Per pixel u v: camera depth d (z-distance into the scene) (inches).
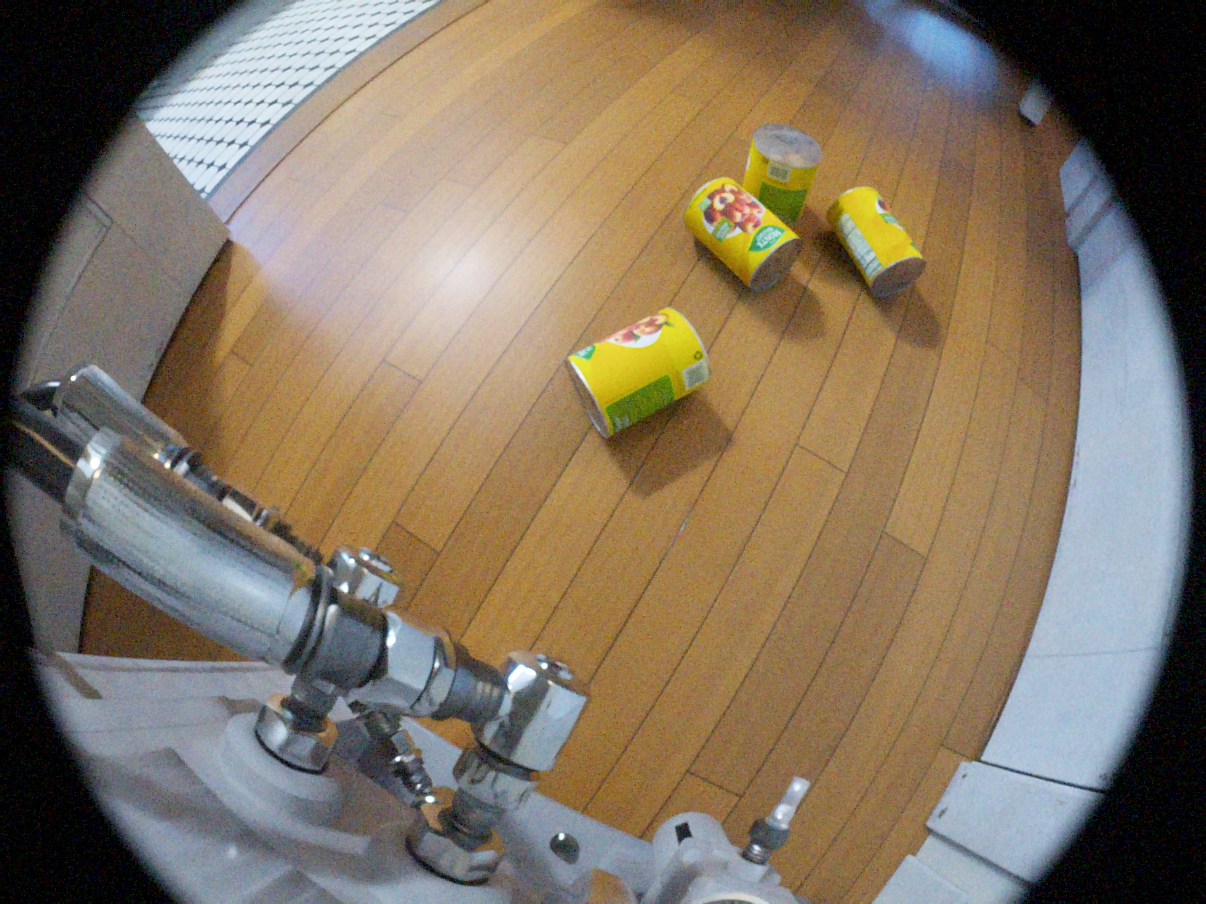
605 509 19.13
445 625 18.38
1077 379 19.25
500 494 19.47
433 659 5.02
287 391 21.20
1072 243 21.22
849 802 15.79
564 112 24.72
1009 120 25.14
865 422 19.41
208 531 3.60
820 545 18.36
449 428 20.22
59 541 16.57
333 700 6.30
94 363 17.16
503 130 24.58
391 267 22.47
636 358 17.27
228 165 26.88
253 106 29.16
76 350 15.61
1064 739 10.86
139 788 3.42
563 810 16.17
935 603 17.46
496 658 18.01
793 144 18.48
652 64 25.85
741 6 28.49
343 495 19.80
